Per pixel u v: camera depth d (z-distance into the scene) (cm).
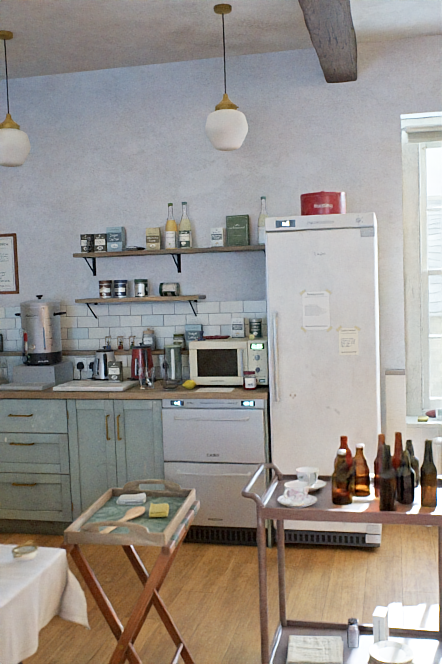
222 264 480.4
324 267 402.3
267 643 258.3
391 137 450.8
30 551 211.2
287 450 414.6
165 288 475.9
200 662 298.1
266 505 264.1
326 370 406.3
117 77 486.6
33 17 388.7
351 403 404.6
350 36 373.7
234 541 428.4
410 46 444.3
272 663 271.4
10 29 405.7
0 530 463.9
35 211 506.8
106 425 433.0
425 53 442.7
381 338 461.3
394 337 459.5
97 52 451.9
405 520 243.9
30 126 502.9
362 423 404.1
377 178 454.5
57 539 447.7
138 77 483.4
